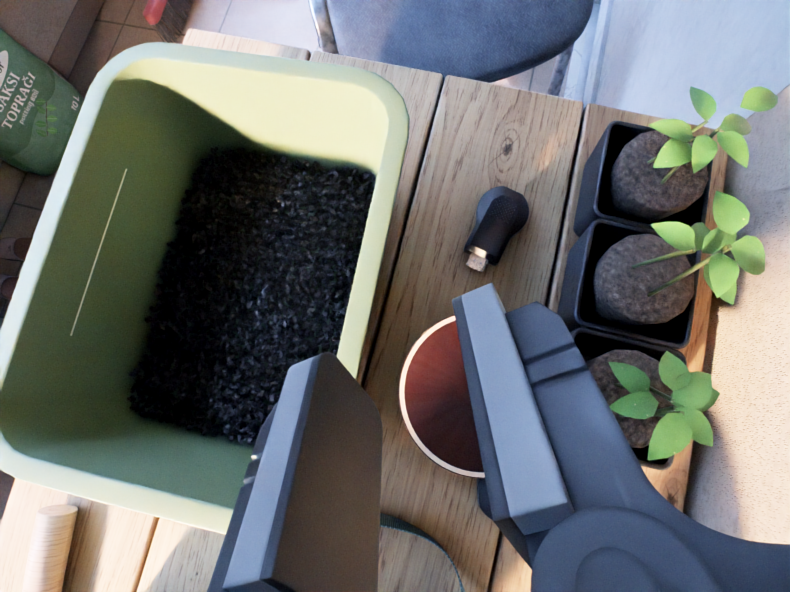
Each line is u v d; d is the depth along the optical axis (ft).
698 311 0.972
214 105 0.884
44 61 3.915
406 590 0.889
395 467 0.937
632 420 0.738
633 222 0.849
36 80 3.522
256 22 4.212
